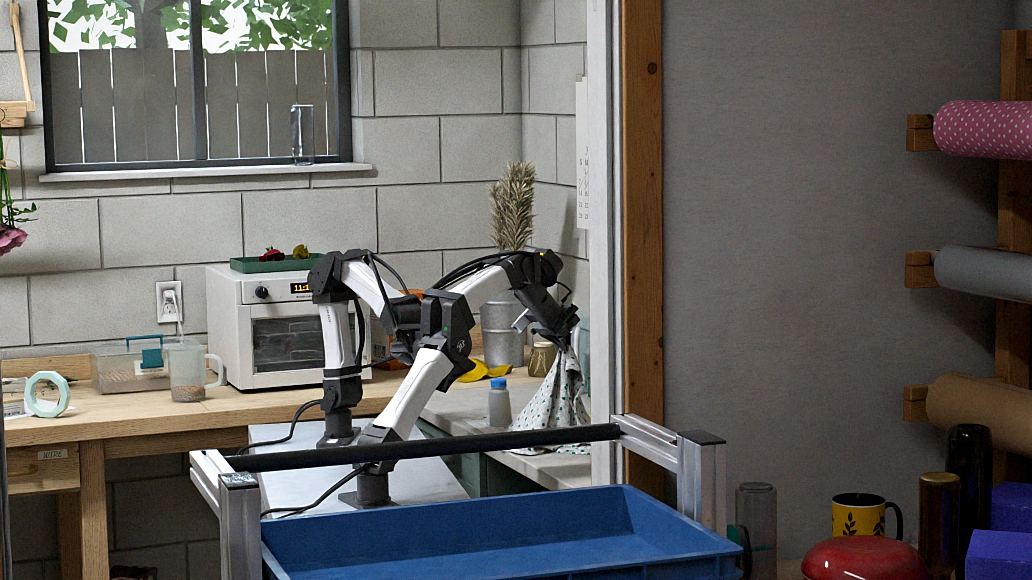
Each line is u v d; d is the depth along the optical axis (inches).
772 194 111.33
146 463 189.37
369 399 171.88
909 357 116.74
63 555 184.07
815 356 113.93
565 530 100.75
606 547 97.54
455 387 176.85
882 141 114.02
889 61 113.53
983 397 106.97
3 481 96.04
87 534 164.48
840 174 113.09
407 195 197.22
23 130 180.56
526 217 184.73
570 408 147.95
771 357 112.67
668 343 109.70
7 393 177.56
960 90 115.87
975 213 117.45
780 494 114.11
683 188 108.87
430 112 197.14
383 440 130.44
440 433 165.11
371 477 130.40
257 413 167.72
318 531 95.73
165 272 187.81
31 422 162.19
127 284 186.41
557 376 147.65
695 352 110.51
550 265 142.20
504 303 186.20
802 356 113.55
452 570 93.48
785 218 111.90
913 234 115.75
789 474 114.20
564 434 102.81
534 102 197.54
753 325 111.89
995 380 115.67
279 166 191.94
